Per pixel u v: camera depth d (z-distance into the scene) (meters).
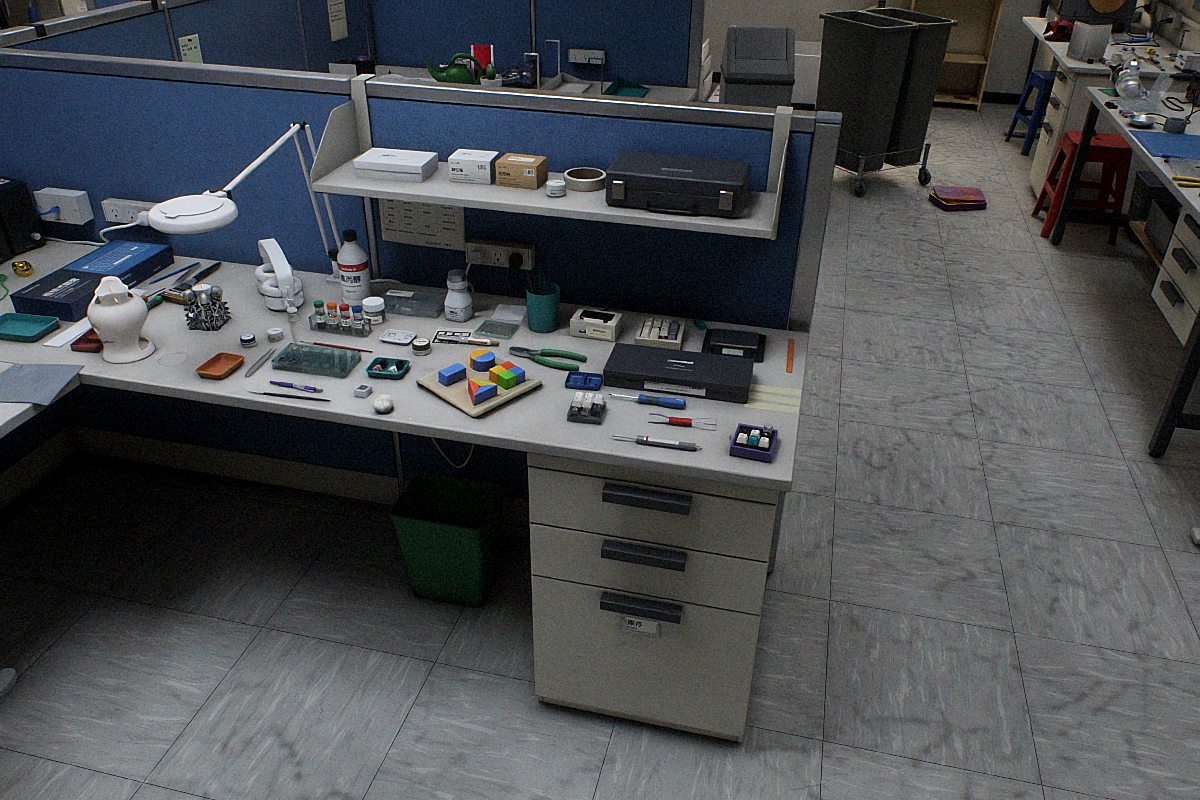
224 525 2.590
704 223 1.765
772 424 1.720
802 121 1.844
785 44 4.750
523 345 1.966
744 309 2.083
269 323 2.028
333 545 2.527
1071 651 2.251
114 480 2.757
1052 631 2.307
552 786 1.901
